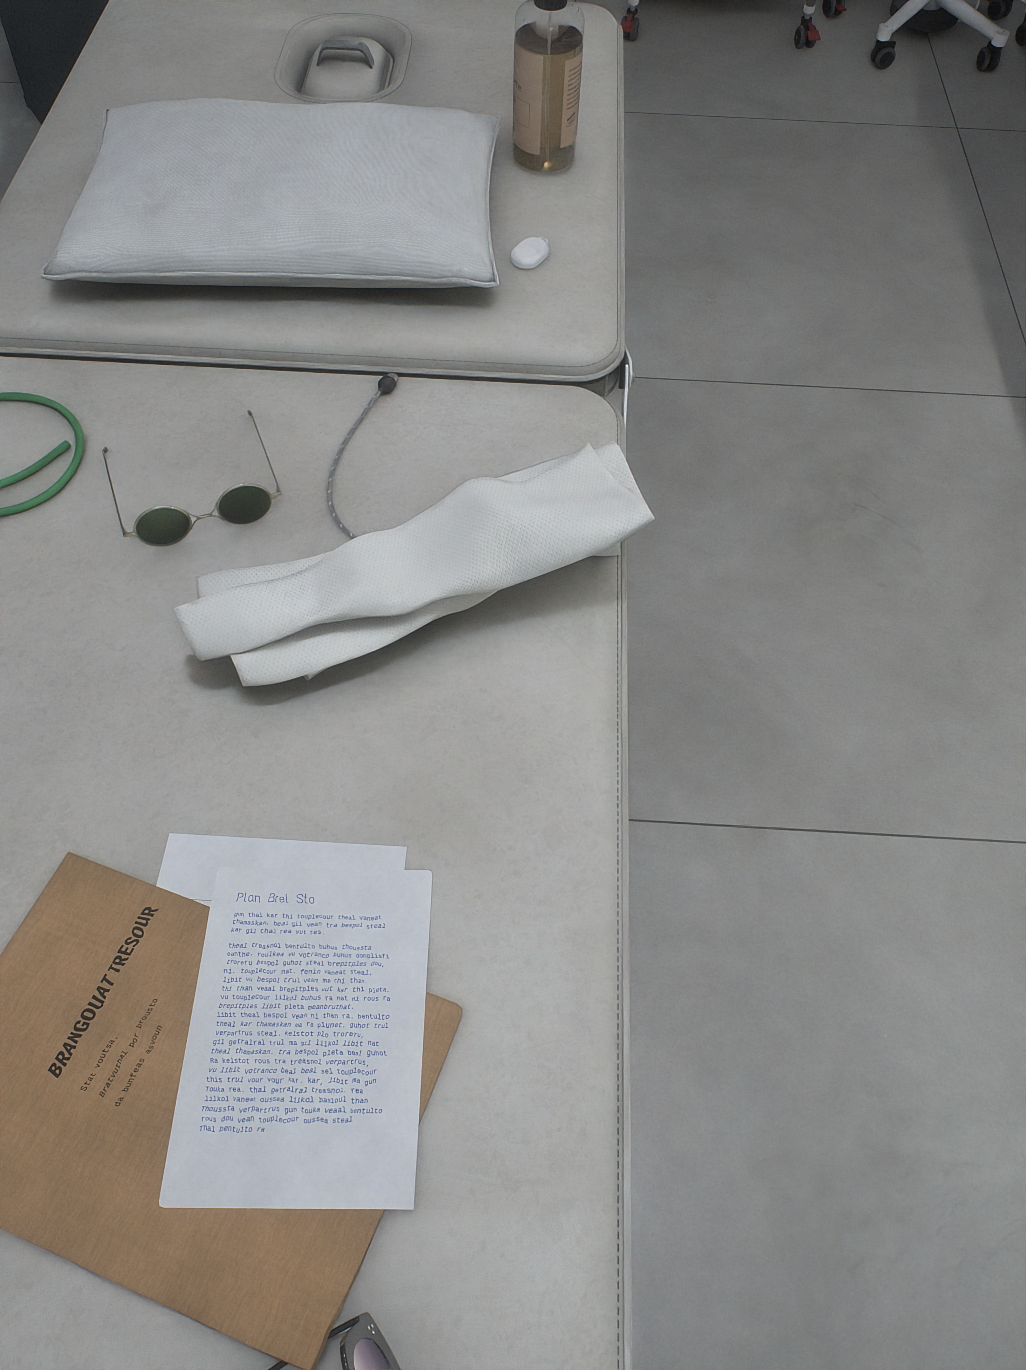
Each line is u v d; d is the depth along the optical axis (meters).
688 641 1.567
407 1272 0.572
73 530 0.852
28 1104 0.611
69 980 0.650
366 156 1.014
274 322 1.007
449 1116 0.617
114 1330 0.555
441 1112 0.617
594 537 0.740
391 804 0.725
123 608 0.811
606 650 0.812
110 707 0.762
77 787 0.727
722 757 1.461
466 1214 0.589
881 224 2.142
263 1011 0.642
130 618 0.806
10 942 0.663
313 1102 0.614
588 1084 0.635
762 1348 1.084
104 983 0.650
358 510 0.870
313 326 1.005
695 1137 1.193
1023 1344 1.090
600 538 0.740
